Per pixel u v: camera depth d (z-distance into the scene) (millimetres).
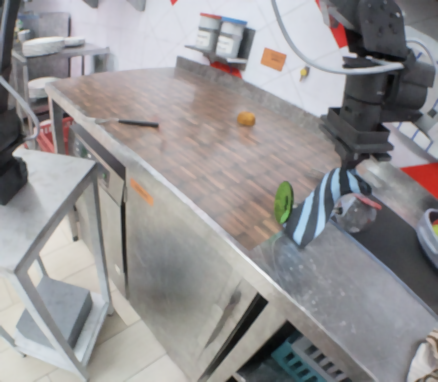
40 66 1835
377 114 294
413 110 304
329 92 746
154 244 713
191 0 909
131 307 1262
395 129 644
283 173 596
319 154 721
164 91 845
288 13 686
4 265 403
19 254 424
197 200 472
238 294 528
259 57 858
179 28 1039
